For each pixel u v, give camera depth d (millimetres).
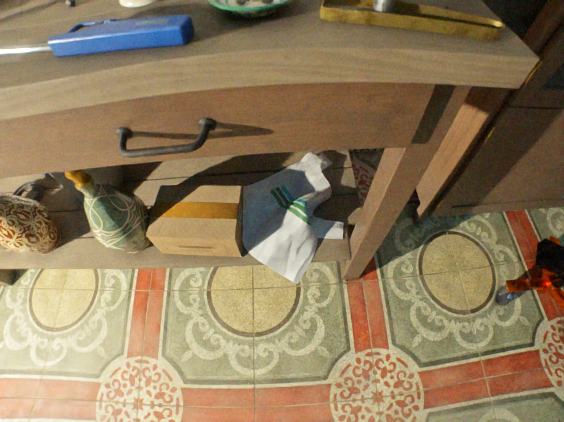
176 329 925
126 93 277
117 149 374
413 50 251
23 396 804
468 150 726
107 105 309
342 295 971
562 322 868
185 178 988
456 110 360
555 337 844
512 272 974
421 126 386
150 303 970
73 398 803
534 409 745
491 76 272
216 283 1005
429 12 280
